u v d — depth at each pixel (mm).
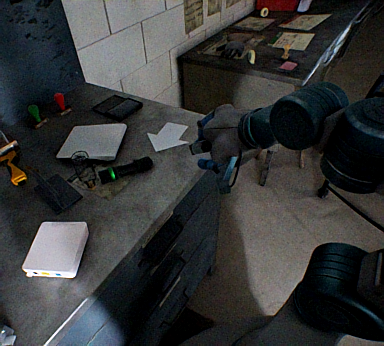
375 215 1512
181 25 1451
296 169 1839
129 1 1110
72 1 915
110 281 495
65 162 720
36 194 645
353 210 1552
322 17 1721
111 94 969
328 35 1512
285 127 314
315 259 455
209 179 772
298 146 312
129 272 585
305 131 294
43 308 447
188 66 1532
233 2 1794
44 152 764
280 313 501
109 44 1122
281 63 1314
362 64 2799
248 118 382
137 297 676
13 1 745
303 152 1771
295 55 1376
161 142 730
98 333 578
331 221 1520
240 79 1387
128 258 517
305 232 1492
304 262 1371
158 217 556
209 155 673
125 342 734
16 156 736
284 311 502
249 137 384
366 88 2469
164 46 1411
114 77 1219
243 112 419
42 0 817
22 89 879
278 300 1257
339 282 393
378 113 246
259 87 1350
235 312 1244
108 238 532
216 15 1692
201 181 726
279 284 1309
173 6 1339
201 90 1583
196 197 743
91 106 923
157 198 592
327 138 287
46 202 608
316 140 293
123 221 558
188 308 1283
